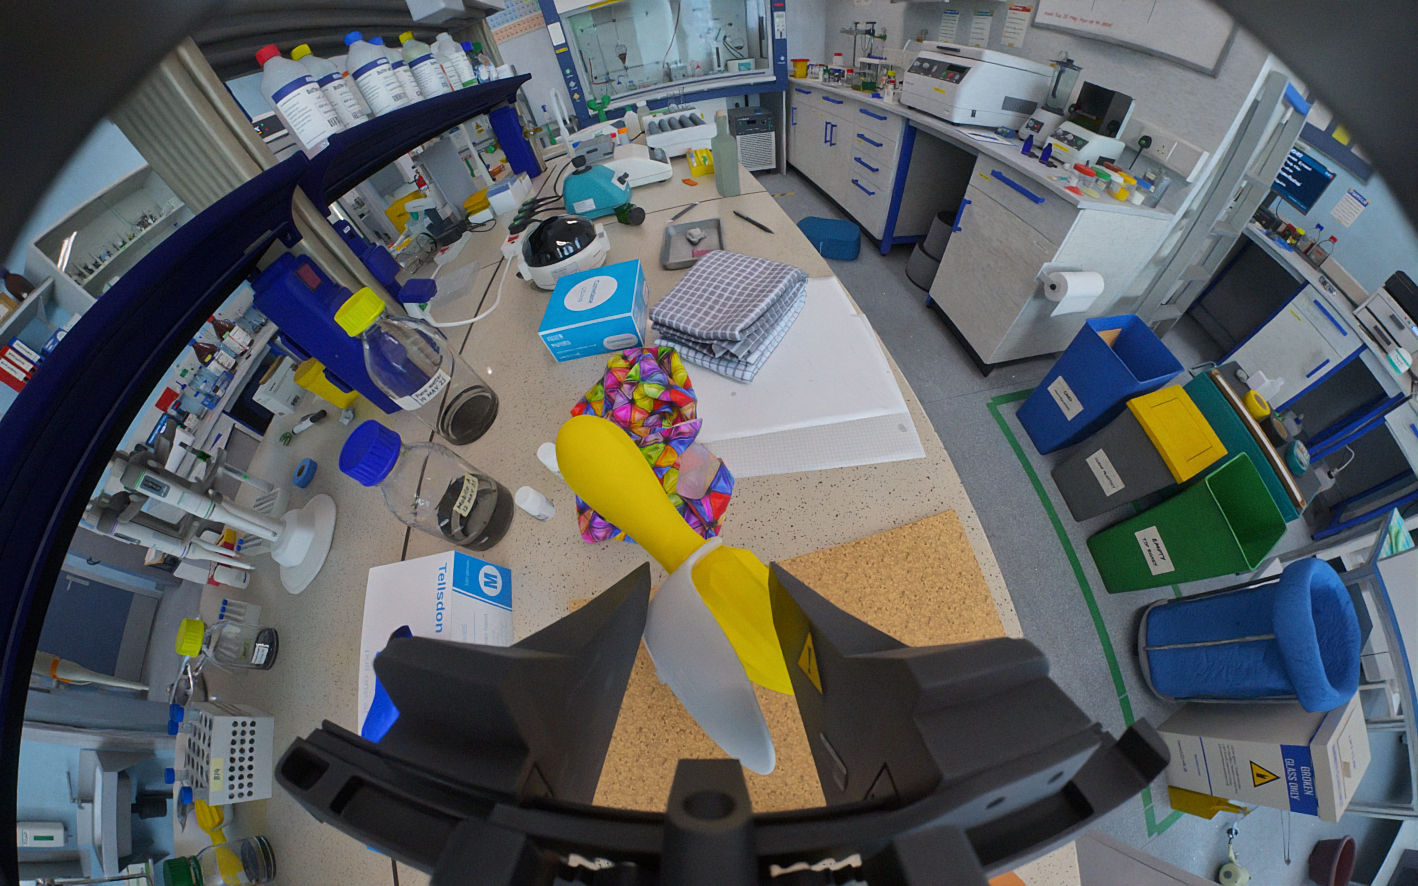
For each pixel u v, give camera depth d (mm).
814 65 1789
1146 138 520
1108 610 788
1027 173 739
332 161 246
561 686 55
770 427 367
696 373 421
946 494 300
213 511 217
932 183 1522
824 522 309
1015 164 766
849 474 328
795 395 384
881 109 1313
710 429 377
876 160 1552
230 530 422
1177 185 517
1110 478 799
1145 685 612
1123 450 736
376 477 213
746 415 379
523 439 413
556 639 67
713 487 316
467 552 344
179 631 178
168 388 833
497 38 1794
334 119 244
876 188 1660
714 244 577
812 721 72
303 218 263
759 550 305
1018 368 1369
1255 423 450
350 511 404
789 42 2196
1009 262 984
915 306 1664
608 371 417
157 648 1135
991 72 762
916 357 1487
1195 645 451
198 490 221
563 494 365
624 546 326
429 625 221
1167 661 537
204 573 590
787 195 2548
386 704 162
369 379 421
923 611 250
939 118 1075
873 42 1669
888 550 282
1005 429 1228
